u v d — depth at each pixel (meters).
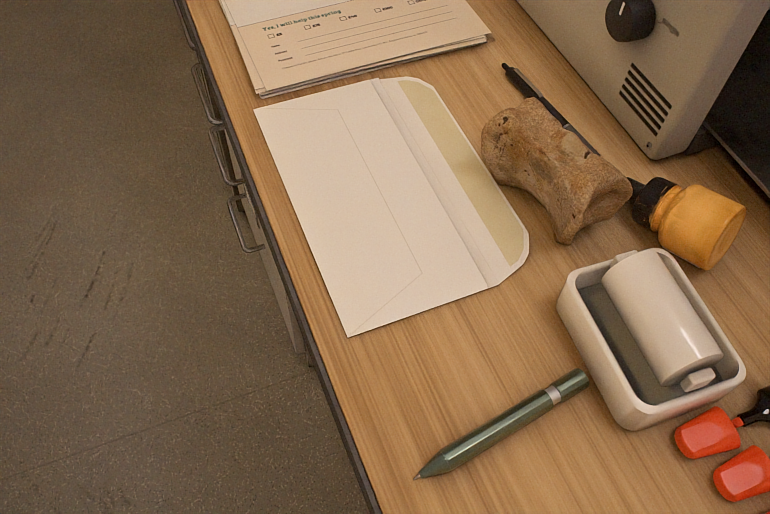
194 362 1.325
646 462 0.376
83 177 1.590
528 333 0.422
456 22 0.587
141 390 1.288
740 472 0.360
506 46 0.582
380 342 0.415
